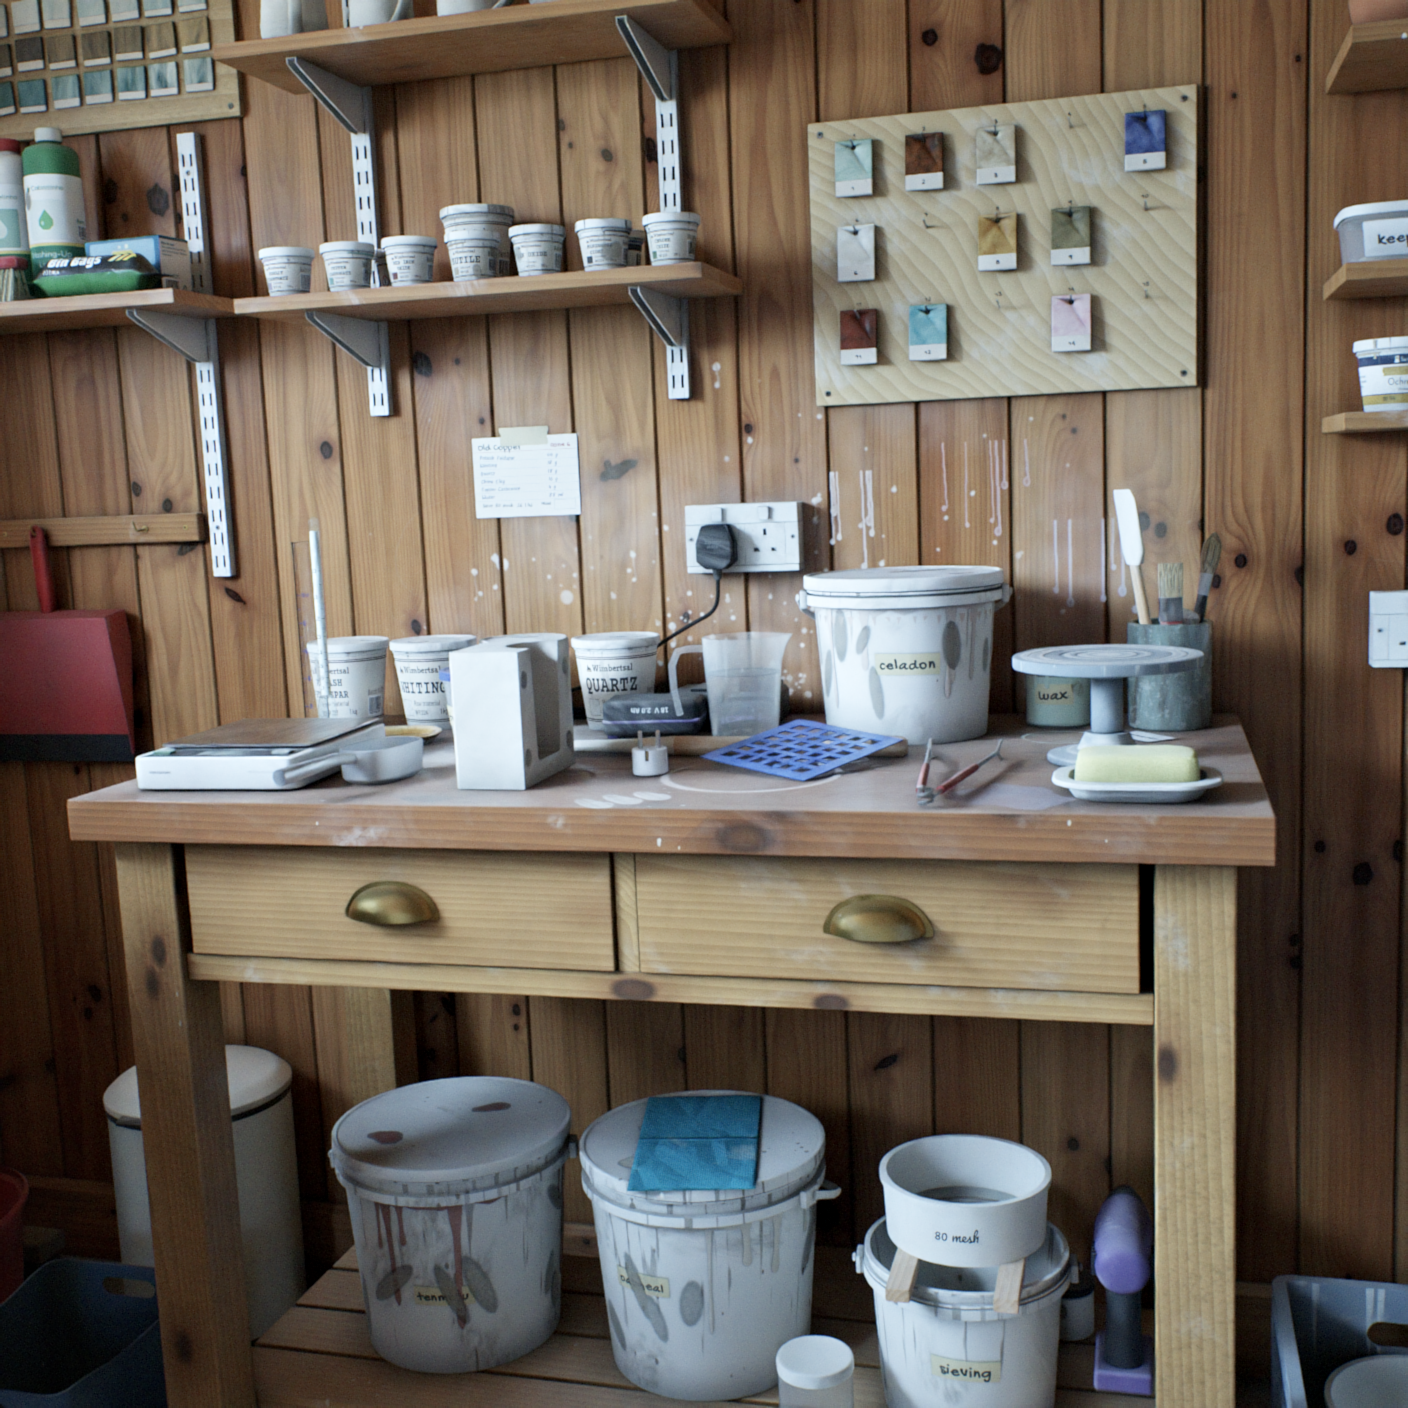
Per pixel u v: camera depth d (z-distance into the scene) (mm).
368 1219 1867
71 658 2292
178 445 2257
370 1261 1885
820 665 2058
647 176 2026
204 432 2225
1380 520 1858
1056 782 1455
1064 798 1470
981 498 1974
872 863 1493
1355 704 1894
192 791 1696
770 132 1977
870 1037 2113
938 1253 1685
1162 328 1878
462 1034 2273
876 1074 2118
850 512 2019
